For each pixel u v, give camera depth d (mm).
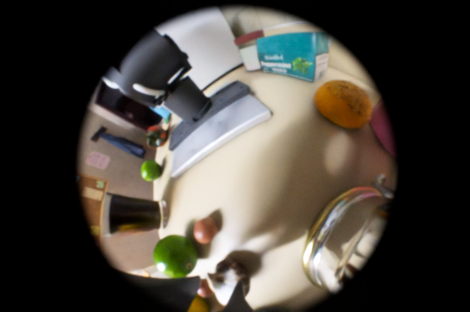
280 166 76
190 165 125
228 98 110
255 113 91
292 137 78
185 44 92
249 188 83
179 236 76
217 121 116
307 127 73
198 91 98
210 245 79
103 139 398
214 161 112
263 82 127
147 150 1134
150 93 51
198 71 179
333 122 56
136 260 253
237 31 124
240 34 134
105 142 426
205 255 76
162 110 349
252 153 92
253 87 133
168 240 62
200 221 73
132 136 905
